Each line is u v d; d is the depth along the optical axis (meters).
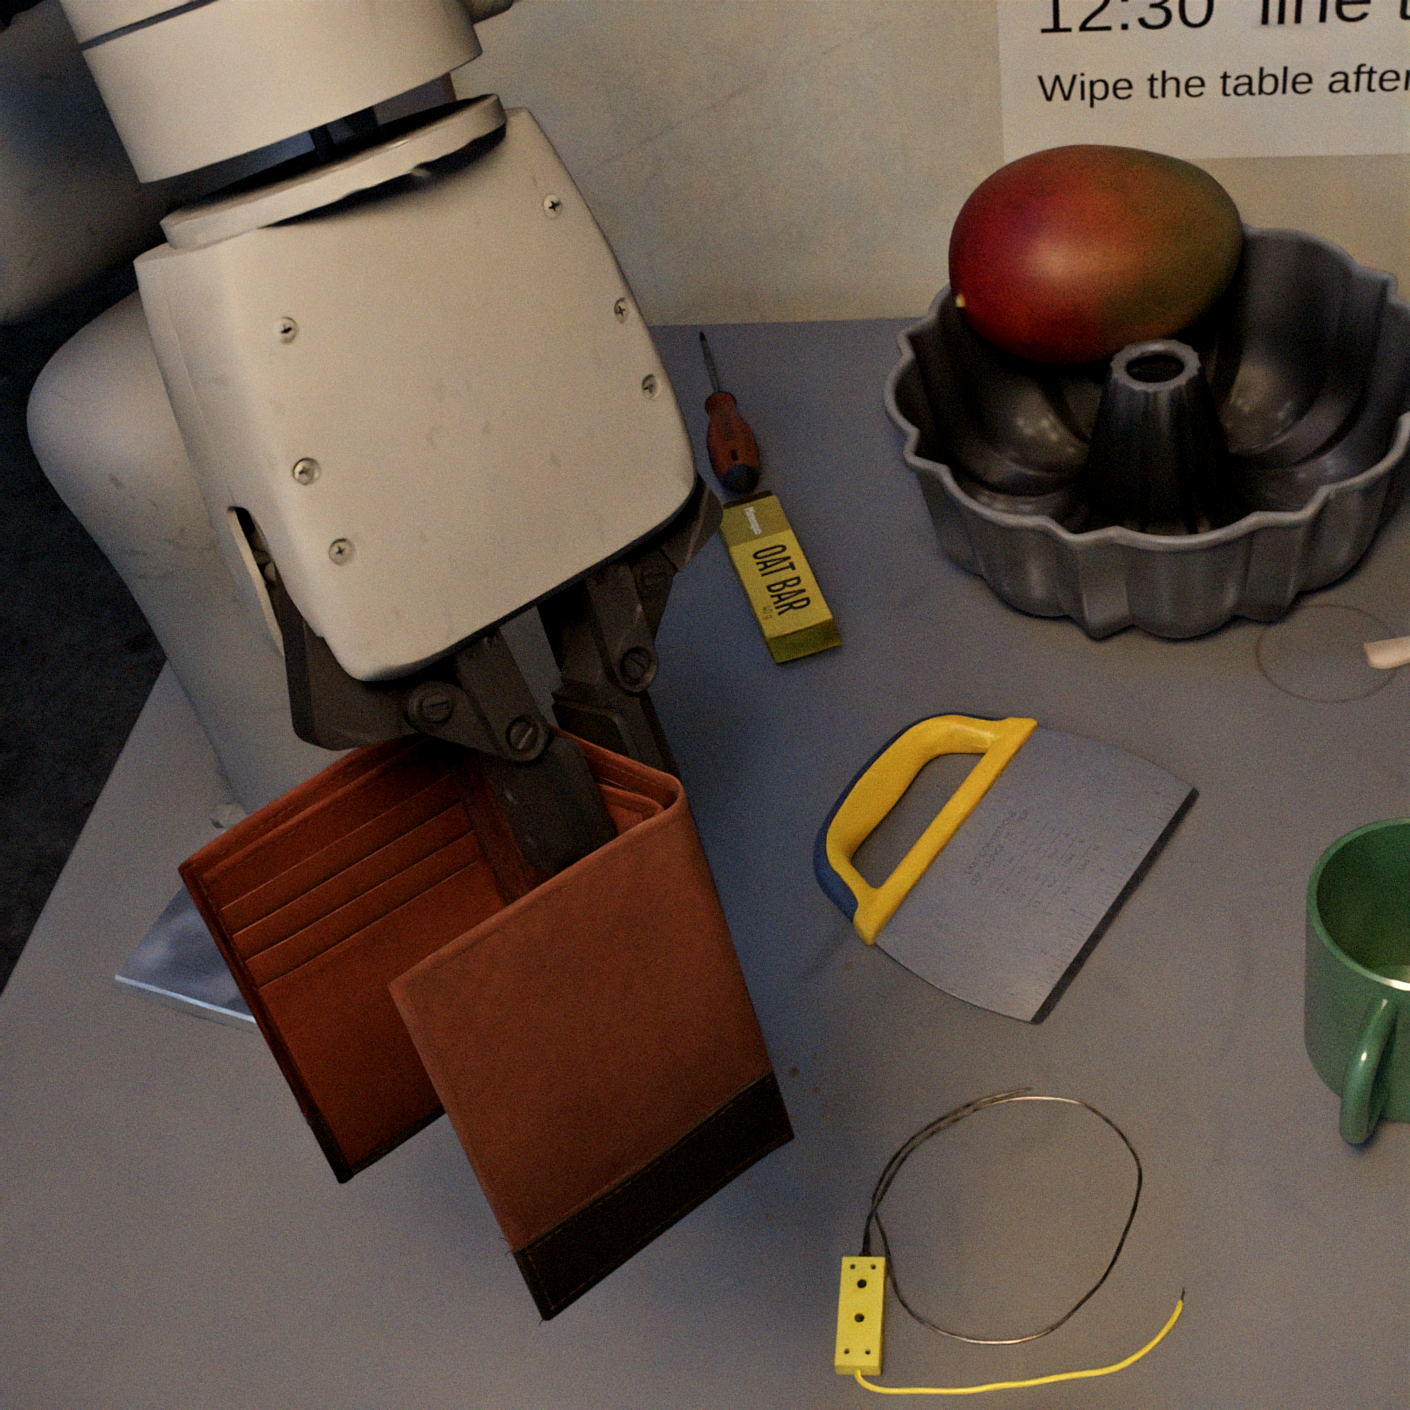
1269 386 1.106
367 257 0.415
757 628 1.057
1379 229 1.213
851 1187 0.824
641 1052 0.475
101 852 1.020
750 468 1.118
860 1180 0.826
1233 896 0.894
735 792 0.981
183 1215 0.865
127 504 0.732
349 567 0.425
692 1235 0.821
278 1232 0.852
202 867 0.497
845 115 1.217
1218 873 0.903
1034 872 0.910
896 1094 0.851
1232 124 1.179
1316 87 1.155
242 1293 0.835
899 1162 0.827
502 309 0.434
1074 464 1.097
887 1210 0.815
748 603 1.062
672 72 1.215
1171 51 1.153
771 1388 0.771
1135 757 0.948
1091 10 1.143
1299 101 1.162
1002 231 0.998
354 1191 0.860
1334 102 1.159
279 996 0.515
